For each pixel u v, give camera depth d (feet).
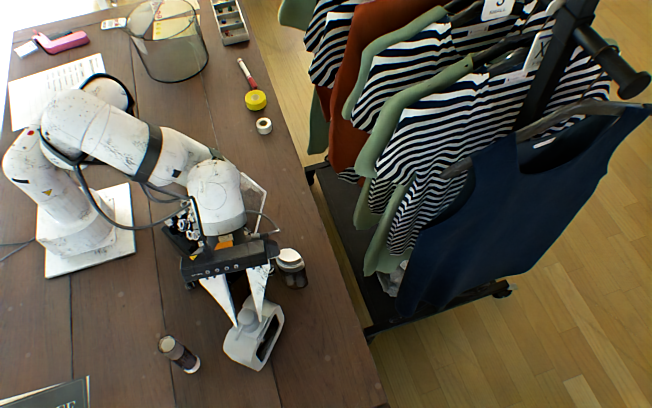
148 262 3.299
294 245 3.343
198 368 2.886
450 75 2.535
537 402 5.111
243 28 4.706
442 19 2.677
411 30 2.789
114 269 3.275
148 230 3.444
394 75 2.893
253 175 3.694
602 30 8.579
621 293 5.771
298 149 7.189
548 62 2.269
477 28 2.862
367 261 4.258
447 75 2.536
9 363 2.926
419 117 2.565
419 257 3.087
